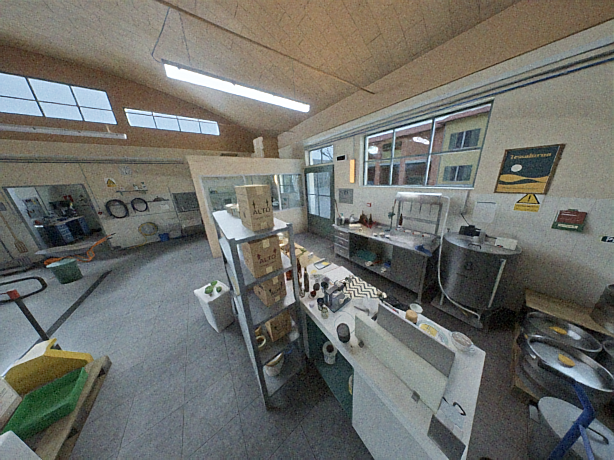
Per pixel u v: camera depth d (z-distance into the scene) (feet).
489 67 6.150
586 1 4.501
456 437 1.837
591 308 5.402
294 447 3.912
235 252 3.138
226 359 5.907
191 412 4.588
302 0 6.944
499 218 6.765
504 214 6.629
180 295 9.374
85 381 5.014
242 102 15.790
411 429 2.297
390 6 6.395
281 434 4.120
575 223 5.341
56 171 13.653
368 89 9.960
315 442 3.971
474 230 6.489
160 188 17.875
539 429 3.390
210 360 5.898
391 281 9.740
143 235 17.555
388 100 9.170
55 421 4.203
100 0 8.397
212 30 9.159
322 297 4.812
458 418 2.070
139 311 8.331
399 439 2.631
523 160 5.959
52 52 12.120
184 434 4.193
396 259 8.458
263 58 10.278
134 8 8.612
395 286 9.295
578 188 5.230
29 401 4.501
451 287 6.781
